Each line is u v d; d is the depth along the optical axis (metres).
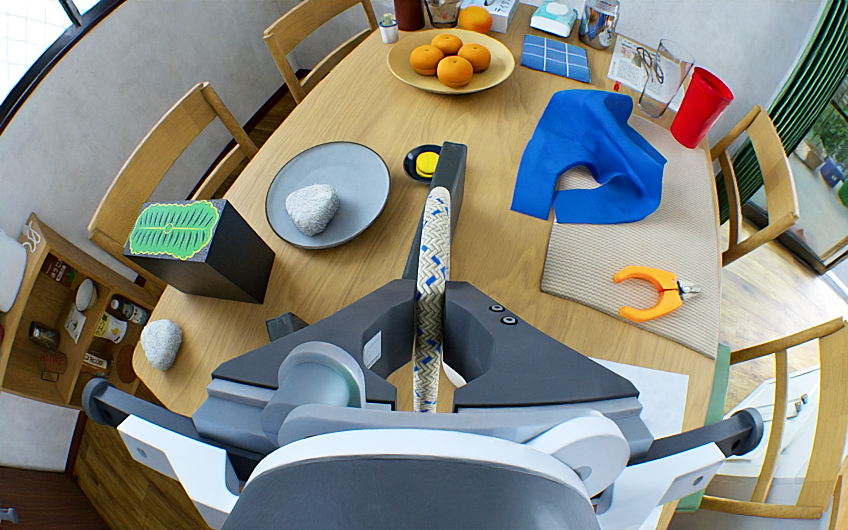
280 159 0.522
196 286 0.385
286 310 0.410
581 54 0.585
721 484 0.446
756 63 0.536
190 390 0.372
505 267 0.410
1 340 0.422
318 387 0.050
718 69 0.674
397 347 0.115
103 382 0.061
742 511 0.279
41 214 0.675
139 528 0.775
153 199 1.185
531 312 0.383
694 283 0.367
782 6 0.292
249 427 0.054
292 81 0.726
